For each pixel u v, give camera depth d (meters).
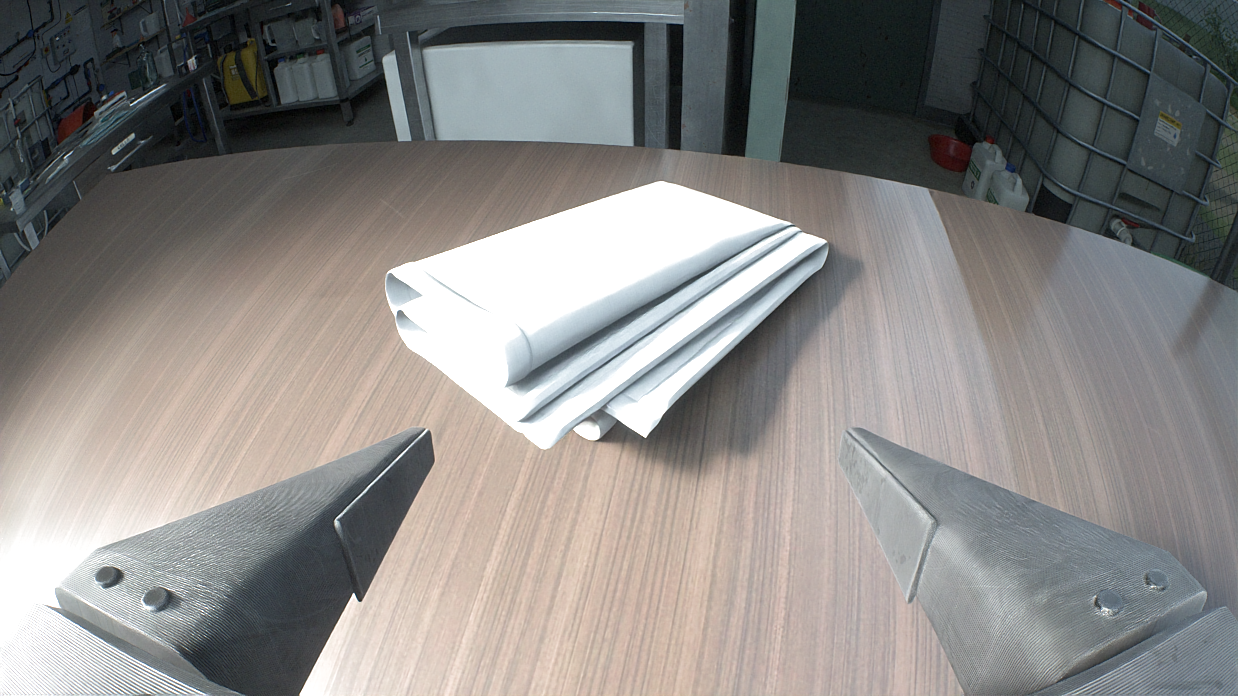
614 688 0.196
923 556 0.074
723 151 1.056
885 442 0.103
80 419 0.286
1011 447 0.263
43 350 0.343
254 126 3.027
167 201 0.517
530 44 0.917
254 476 0.263
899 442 0.272
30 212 0.811
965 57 2.385
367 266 0.389
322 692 0.187
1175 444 0.245
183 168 0.584
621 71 0.921
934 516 0.075
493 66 0.956
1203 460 0.230
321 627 0.067
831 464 0.266
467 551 0.239
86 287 0.409
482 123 1.047
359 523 0.081
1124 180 1.424
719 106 0.830
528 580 0.230
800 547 0.236
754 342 0.325
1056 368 0.302
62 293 0.408
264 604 0.055
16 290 0.434
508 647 0.208
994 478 0.251
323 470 0.091
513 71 0.958
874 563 0.227
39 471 0.248
